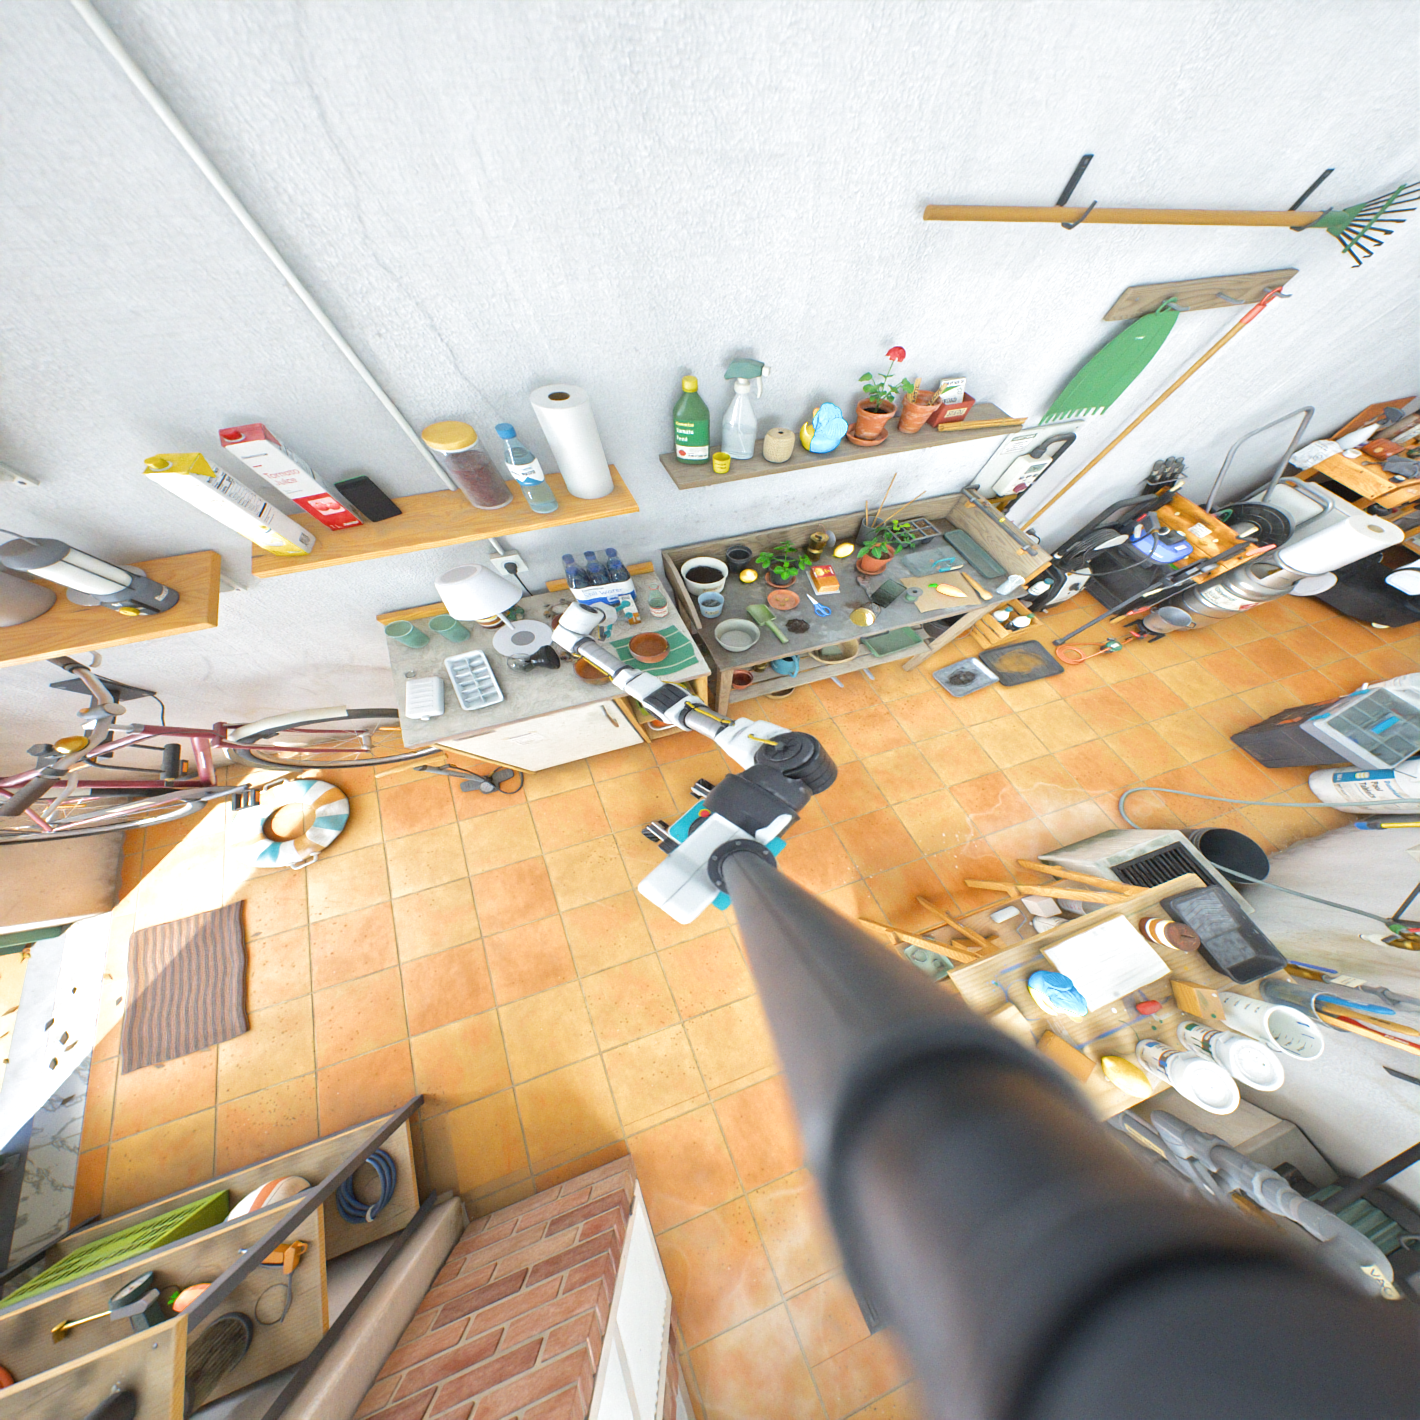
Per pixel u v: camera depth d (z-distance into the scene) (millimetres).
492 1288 1083
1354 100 783
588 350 807
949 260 842
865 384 1053
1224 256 1008
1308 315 1272
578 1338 909
